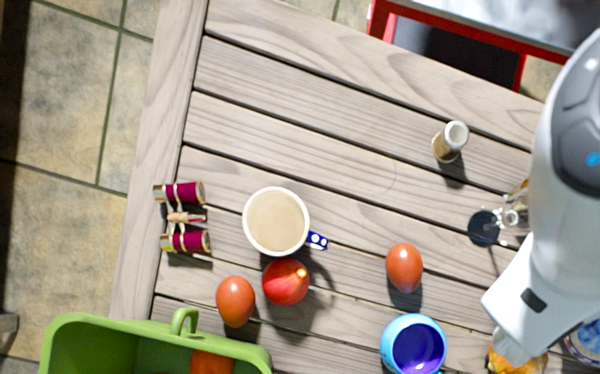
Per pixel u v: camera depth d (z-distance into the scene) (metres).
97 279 1.249
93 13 1.116
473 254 0.638
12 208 1.184
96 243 1.229
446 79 0.583
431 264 0.633
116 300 0.589
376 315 0.639
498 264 0.645
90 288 1.251
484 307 0.310
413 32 0.931
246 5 0.536
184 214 0.558
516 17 0.609
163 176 0.565
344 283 0.623
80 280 1.243
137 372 0.608
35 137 1.156
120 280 0.584
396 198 0.607
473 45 0.952
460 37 0.945
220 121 0.559
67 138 1.166
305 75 0.562
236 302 0.553
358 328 0.639
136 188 0.564
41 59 1.123
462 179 0.616
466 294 0.649
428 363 0.649
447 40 0.943
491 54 0.960
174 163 0.564
